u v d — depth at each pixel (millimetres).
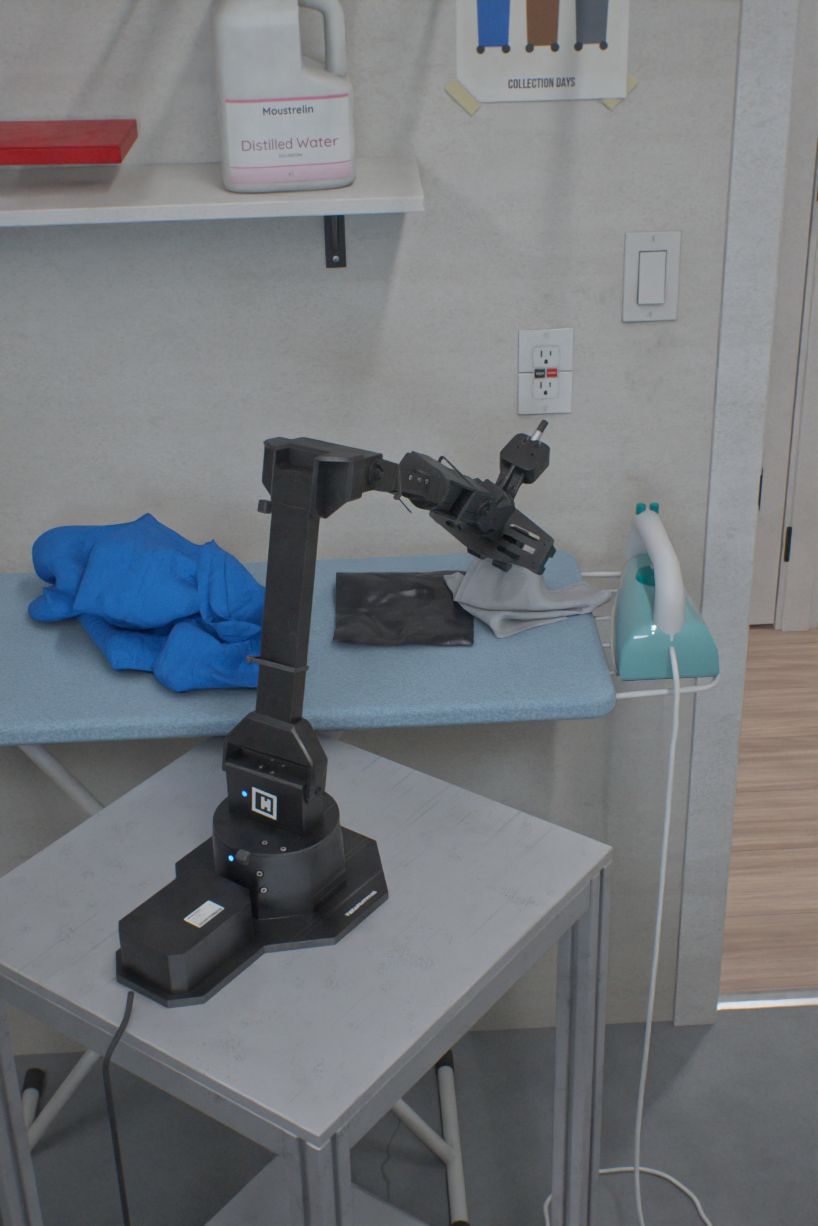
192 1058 1518
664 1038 2723
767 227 2131
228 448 2249
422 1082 2650
